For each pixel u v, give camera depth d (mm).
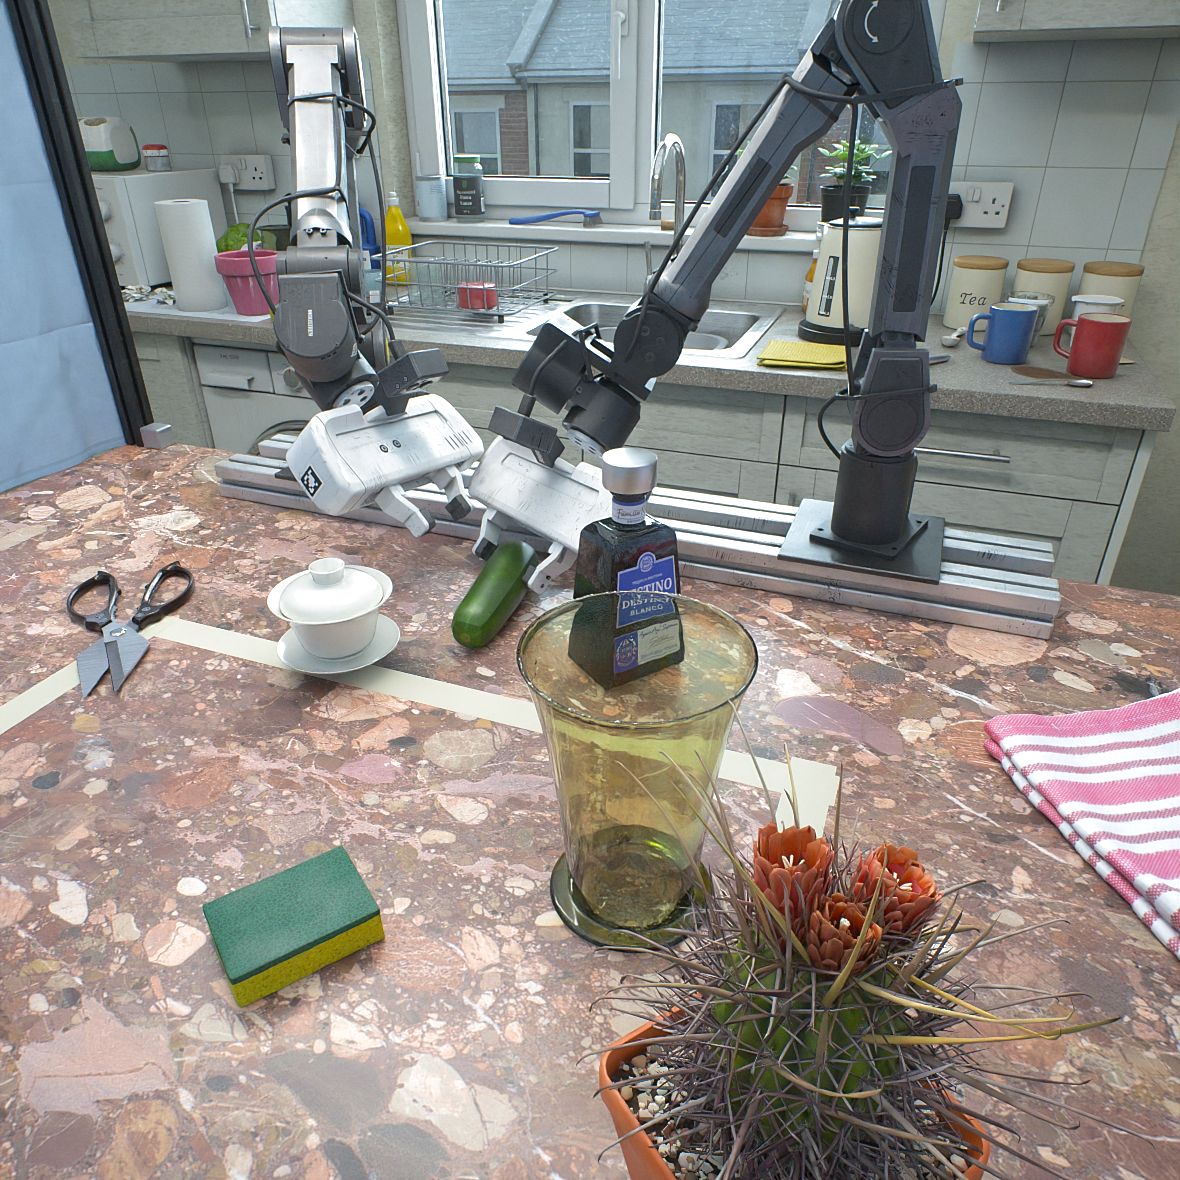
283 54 858
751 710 664
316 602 664
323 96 832
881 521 783
